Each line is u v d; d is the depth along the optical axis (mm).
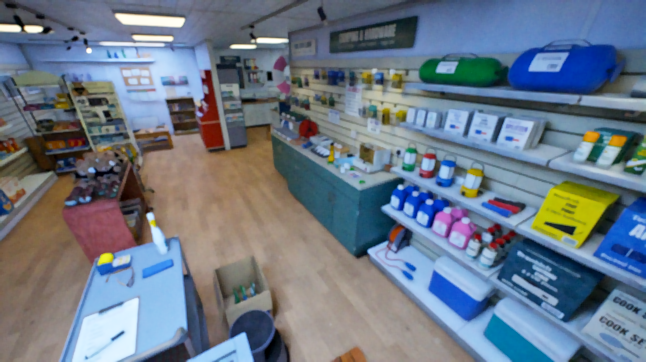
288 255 2629
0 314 2034
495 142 1450
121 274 1330
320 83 3374
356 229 2345
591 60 1021
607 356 1121
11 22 2688
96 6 2003
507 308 1515
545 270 1278
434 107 1959
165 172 4686
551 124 1366
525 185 1542
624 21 1085
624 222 1033
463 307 1774
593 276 1184
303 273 2402
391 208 2264
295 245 2773
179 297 1195
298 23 2951
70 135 4649
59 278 2373
